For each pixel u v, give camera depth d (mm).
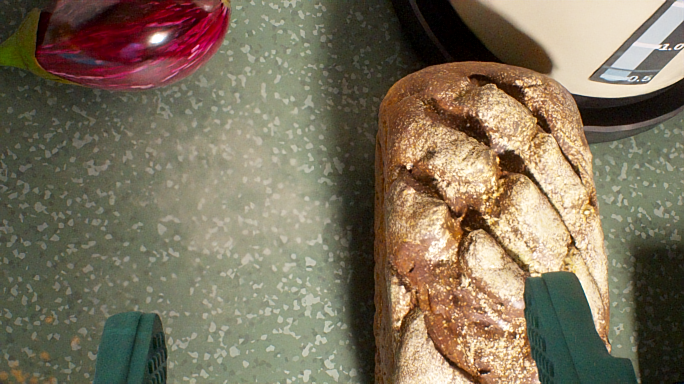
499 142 456
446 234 436
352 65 555
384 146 472
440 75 471
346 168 542
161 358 261
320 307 524
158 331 262
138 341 252
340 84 551
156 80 495
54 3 490
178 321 510
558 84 483
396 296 437
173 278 514
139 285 510
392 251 447
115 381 238
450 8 535
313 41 553
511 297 429
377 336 497
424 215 435
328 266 529
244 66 544
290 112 543
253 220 527
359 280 530
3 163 511
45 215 509
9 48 505
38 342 496
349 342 523
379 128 493
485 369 432
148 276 512
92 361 498
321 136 543
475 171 441
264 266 523
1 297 497
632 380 226
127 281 509
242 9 550
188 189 525
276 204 531
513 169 457
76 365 497
